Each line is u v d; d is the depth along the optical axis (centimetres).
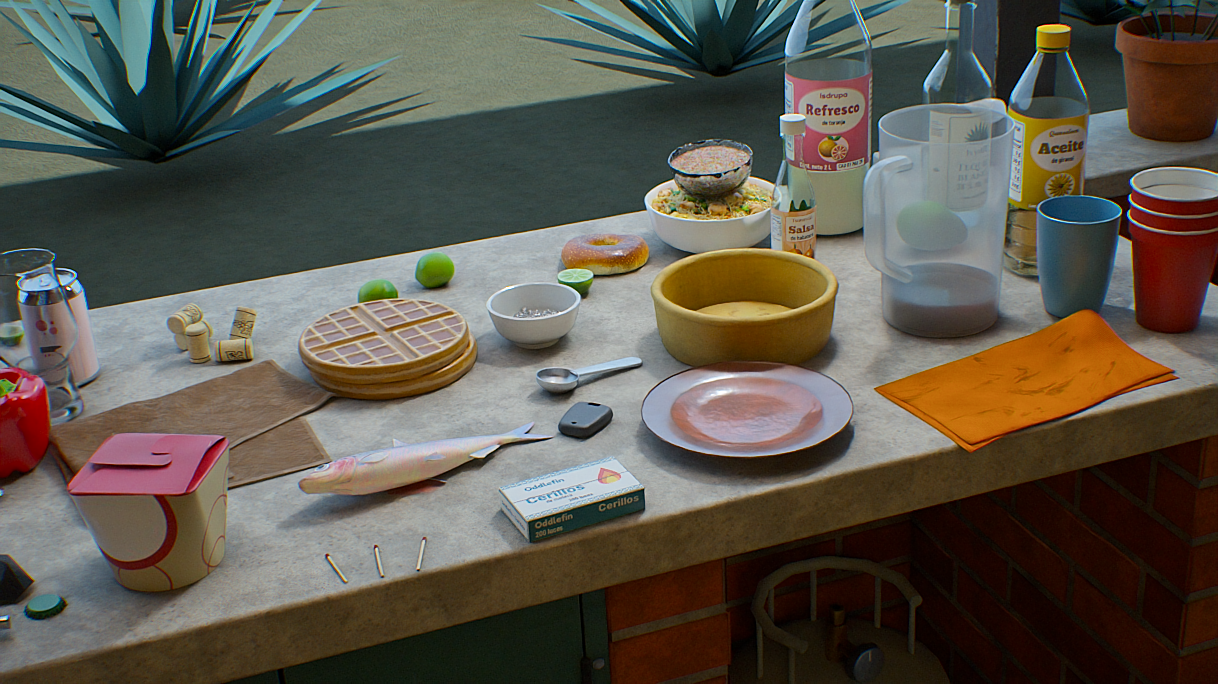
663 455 148.0
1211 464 163.3
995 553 206.8
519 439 151.2
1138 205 161.5
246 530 139.8
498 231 458.6
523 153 522.3
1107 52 594.1
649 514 138.6
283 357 172.0
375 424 156.7
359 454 144.1
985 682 216.3
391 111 574.1
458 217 470.8
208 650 127.8
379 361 160.6
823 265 170.2
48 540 140.0
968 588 215.3
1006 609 207.1
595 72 606.8
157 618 128.1
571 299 173.0
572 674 145.7
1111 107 533.3
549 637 143.2
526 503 137.0
